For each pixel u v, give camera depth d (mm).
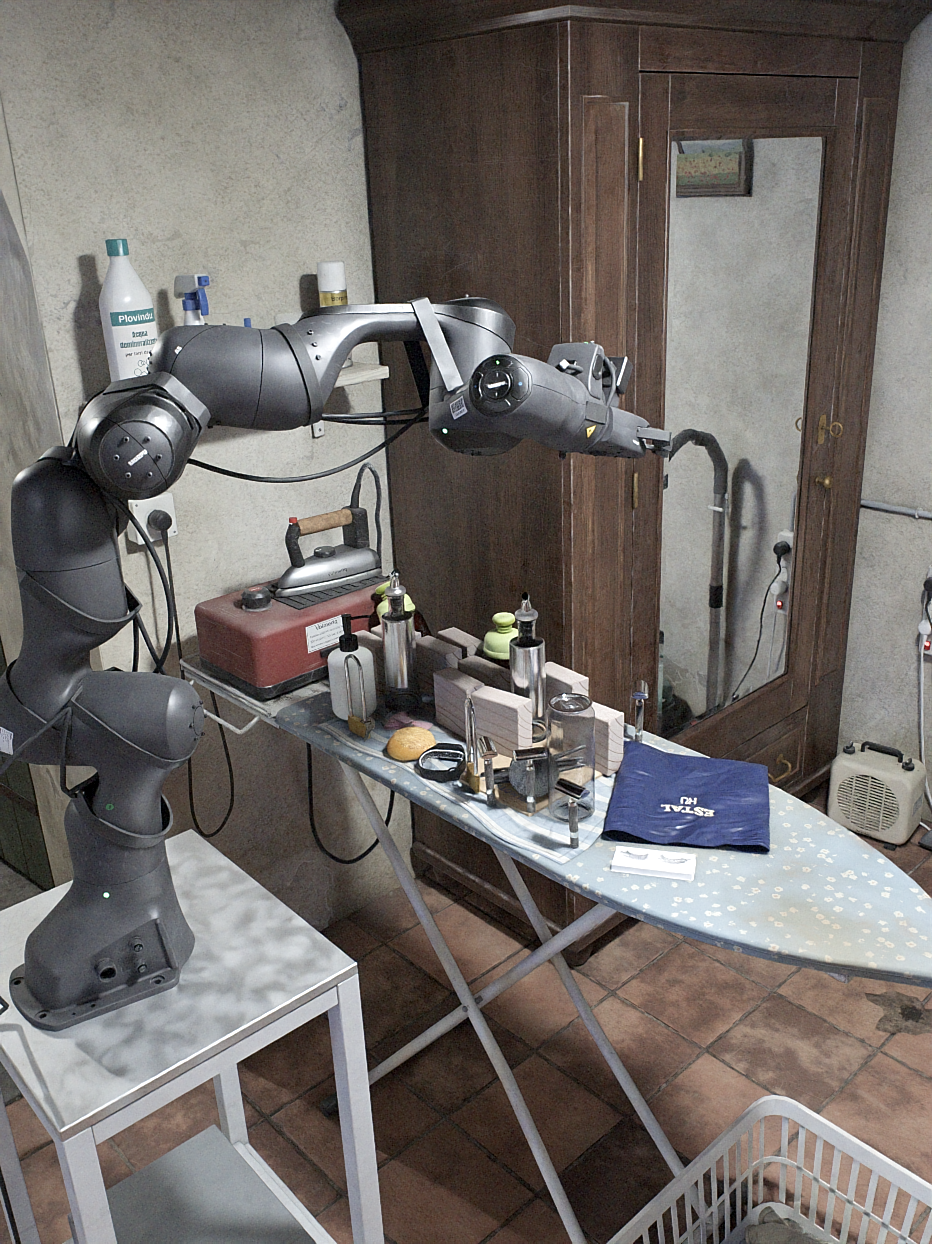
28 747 1258
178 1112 2224
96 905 1324
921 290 2667
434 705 1896
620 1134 2127
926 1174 2014
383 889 2854
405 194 2196
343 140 2223
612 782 1636
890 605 2964
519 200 1984
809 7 2173
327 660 1833
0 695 1256
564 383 1264
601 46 1861
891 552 2919
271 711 1942
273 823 2547
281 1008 1319
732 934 1307
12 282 1946
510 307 2075
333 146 2212
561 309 1985
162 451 1130
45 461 1190
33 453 2103
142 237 1993
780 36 2174
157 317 2050
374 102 2186
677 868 1418
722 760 1675
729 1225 1870
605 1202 1989
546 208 1944
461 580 2414
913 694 2992
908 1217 1748
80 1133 1175
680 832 1504
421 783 1659
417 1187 2036
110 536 1214
